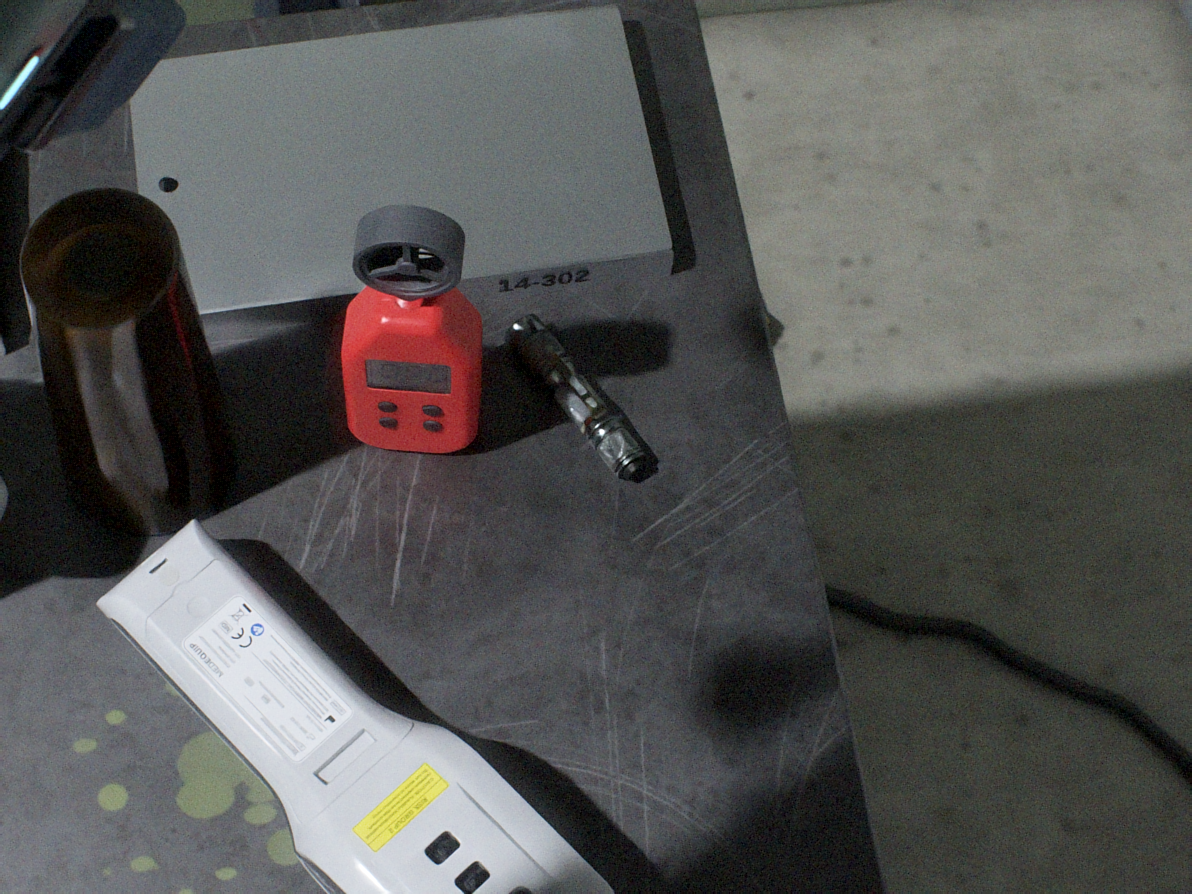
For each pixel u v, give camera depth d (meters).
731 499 0.910
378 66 0.969
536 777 0.858
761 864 0.847
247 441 0.911
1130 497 1.886
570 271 0.936
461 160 0.950
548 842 0.790
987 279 1.969
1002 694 1.807
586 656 0.879
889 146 2.022
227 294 0.918
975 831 1.758
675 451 0.918
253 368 0.925
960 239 1.985
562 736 0.865
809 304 1.950
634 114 0.964
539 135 0.957
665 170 0.974
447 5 1.006
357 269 0.805
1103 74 2.069
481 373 0.893
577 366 0.932
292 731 0.812
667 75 0.995
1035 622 1.835
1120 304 1.965
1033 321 1.953
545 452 0.915
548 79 0.970
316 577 0.888
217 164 0.944
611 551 0.898
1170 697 1.812
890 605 1.835
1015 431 1.907
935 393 1.919
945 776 1.776
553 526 0.902
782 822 0.855
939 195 2.003
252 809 0.847
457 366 0.847
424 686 0.871
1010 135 2.034
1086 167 2.024
